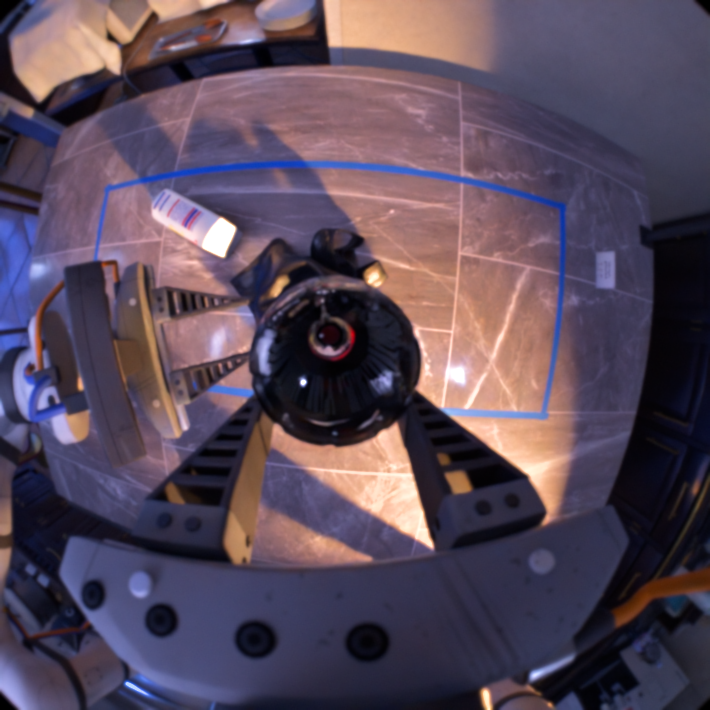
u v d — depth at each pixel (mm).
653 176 596
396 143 519
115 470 623
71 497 645
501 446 616
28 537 832
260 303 516
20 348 150
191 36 458
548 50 345
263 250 538
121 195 519
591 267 557
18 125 585
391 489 627
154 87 1075
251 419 100
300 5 420
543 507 62
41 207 504
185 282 557
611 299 568
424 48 466
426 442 89
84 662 104
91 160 495
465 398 598
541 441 617
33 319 116
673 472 715
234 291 562
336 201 538
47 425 606
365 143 519
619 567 817
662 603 565
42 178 1115
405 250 554
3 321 1265
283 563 661
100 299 129
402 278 562
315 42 504
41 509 1104
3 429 143
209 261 551
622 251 550
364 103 503
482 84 554
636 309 572
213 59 1066
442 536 68
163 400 198
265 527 642
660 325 914
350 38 459
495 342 581
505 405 602
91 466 623
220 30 462
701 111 206
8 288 1229
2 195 1086
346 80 491
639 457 936
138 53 453
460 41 415
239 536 67
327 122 510
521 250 553
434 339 580
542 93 505
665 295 871
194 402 594
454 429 94
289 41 494
